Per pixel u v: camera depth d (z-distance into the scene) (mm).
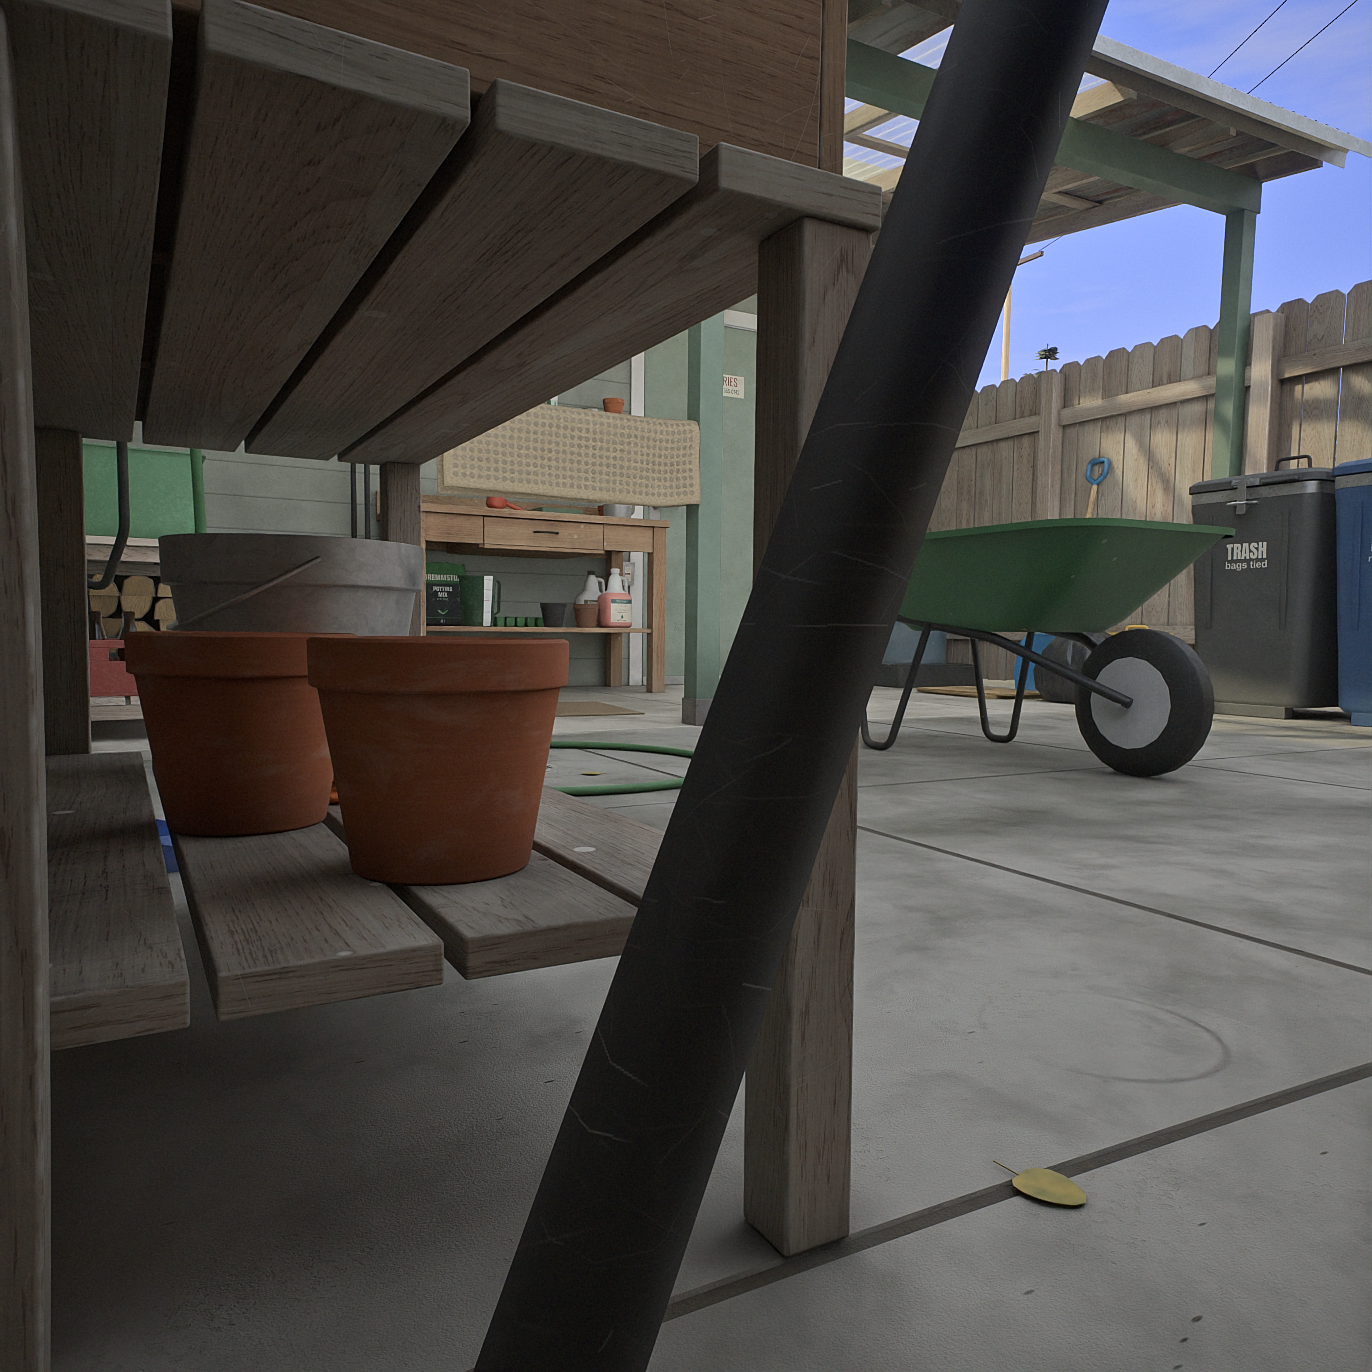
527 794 618
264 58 390
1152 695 2308
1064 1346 489
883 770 2424
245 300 667
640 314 679
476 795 588
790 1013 540
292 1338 488
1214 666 4229
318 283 630
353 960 472
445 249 569
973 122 191
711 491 3439
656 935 174
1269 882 1392
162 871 624
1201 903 1277
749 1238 566
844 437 184
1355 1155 673
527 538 4779
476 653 567
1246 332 4744
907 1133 685
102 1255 552
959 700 4861
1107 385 5448
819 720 177
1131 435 5327
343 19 421
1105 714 2417
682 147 475
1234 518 4121
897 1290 525
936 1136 682
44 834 395
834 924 550
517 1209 592
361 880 605
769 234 540
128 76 399
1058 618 2473
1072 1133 690
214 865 640
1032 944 1098
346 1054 800
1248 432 4694
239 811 720
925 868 1436
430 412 1003
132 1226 577
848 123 4438
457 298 653
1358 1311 521
